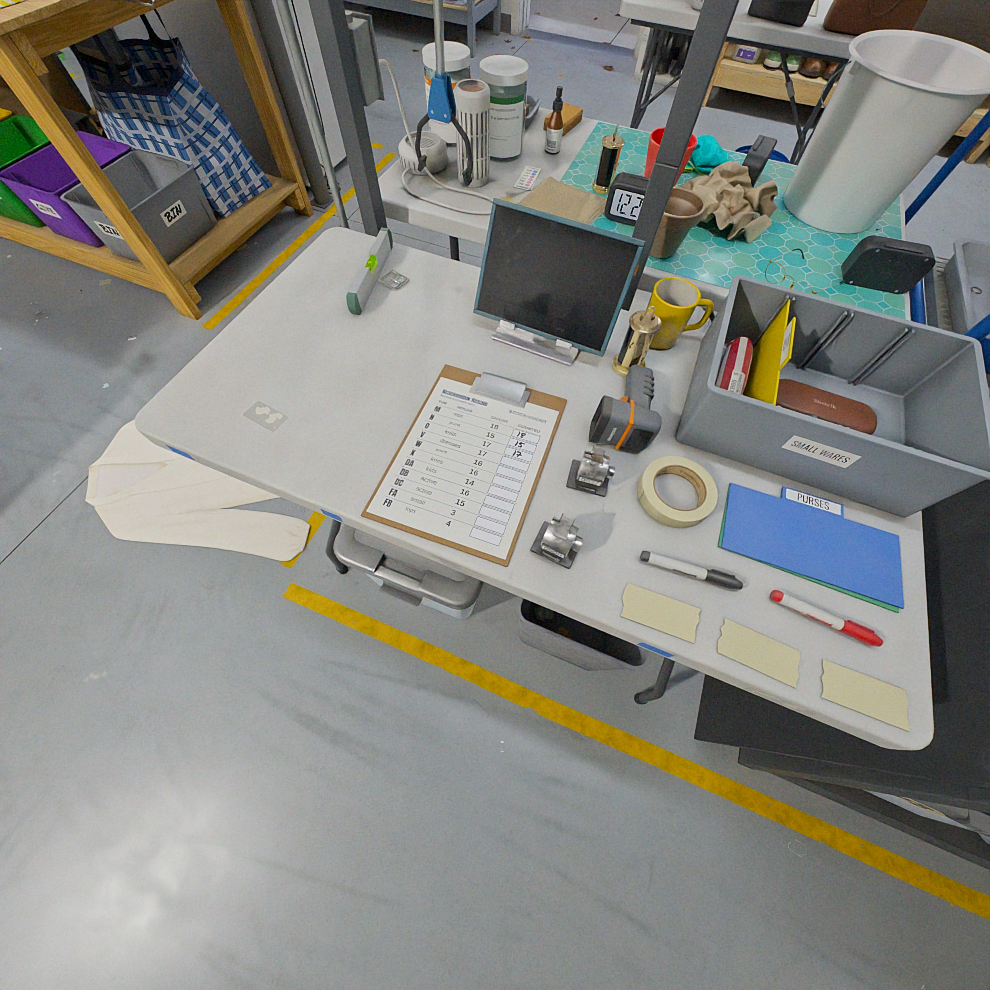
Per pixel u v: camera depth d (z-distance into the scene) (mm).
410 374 755
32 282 1915
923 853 1059
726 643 556
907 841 1069
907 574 609
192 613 1274
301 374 748
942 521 753
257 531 1386
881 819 1024
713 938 976
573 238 679
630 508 645
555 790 1097
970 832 1017
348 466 665
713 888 1017
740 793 1105
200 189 1760
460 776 1106
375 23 3412
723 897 1010
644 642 566
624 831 1062
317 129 810
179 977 923
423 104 2802
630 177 923
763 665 545
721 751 1148
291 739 1133
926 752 628
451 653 1243
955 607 674
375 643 1250
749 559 613
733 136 2721
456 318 824
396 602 1306
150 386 1663
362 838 1042
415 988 926
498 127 1026
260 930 961
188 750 1115
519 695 1197
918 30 2656
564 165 1093
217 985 919
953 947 981
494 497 643
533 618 1292
